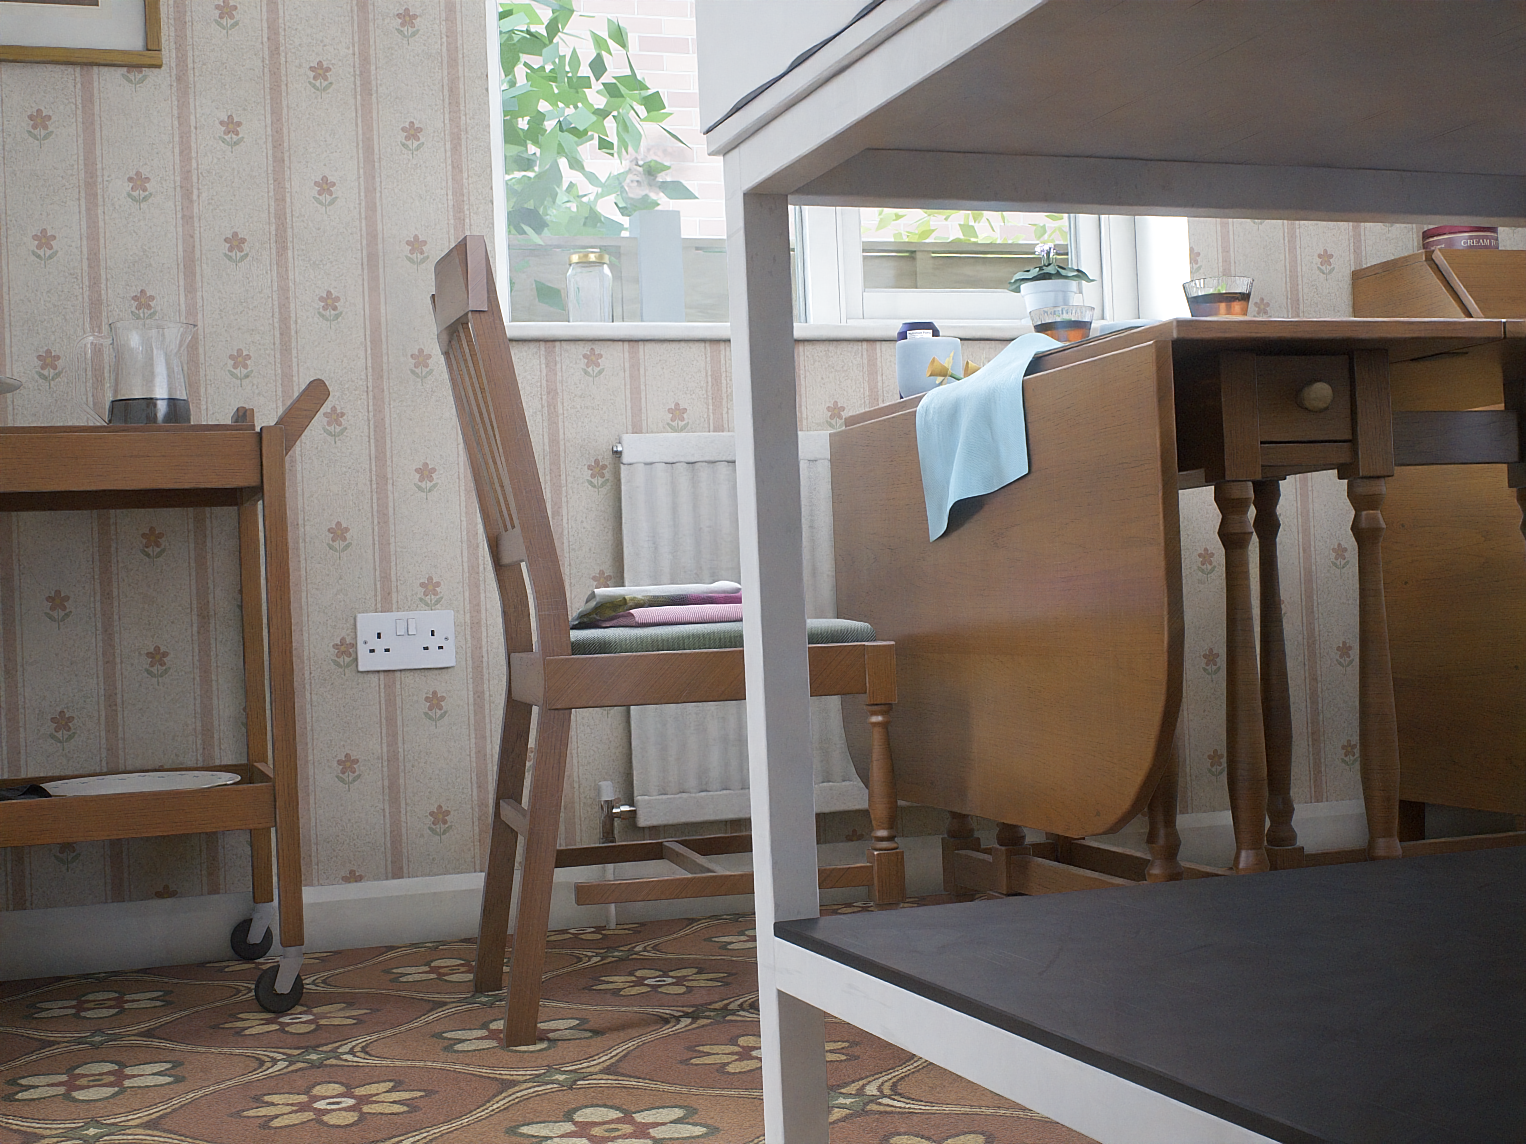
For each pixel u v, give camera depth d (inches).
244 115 115.25
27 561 110.94
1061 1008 46.55
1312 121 62.04
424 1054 86.35
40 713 110.92
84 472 94.78
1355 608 137.15
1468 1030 42.50
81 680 111.63
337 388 116.43
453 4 119.18
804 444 122.62
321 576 115.83
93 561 112.01
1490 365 89.42
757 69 57.85
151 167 113.58
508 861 100.53
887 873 90.13
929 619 96.57
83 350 112.17
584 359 121.00
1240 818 79.10
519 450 87.79
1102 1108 42.27
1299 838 134.62
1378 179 69.66
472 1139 71.95
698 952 108.93
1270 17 50.43
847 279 134.82
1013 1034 46.18
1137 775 77.25
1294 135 63.88
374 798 116.39
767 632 61.37
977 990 49.10
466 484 118.58
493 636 118.81
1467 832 138.74
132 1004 100.89
